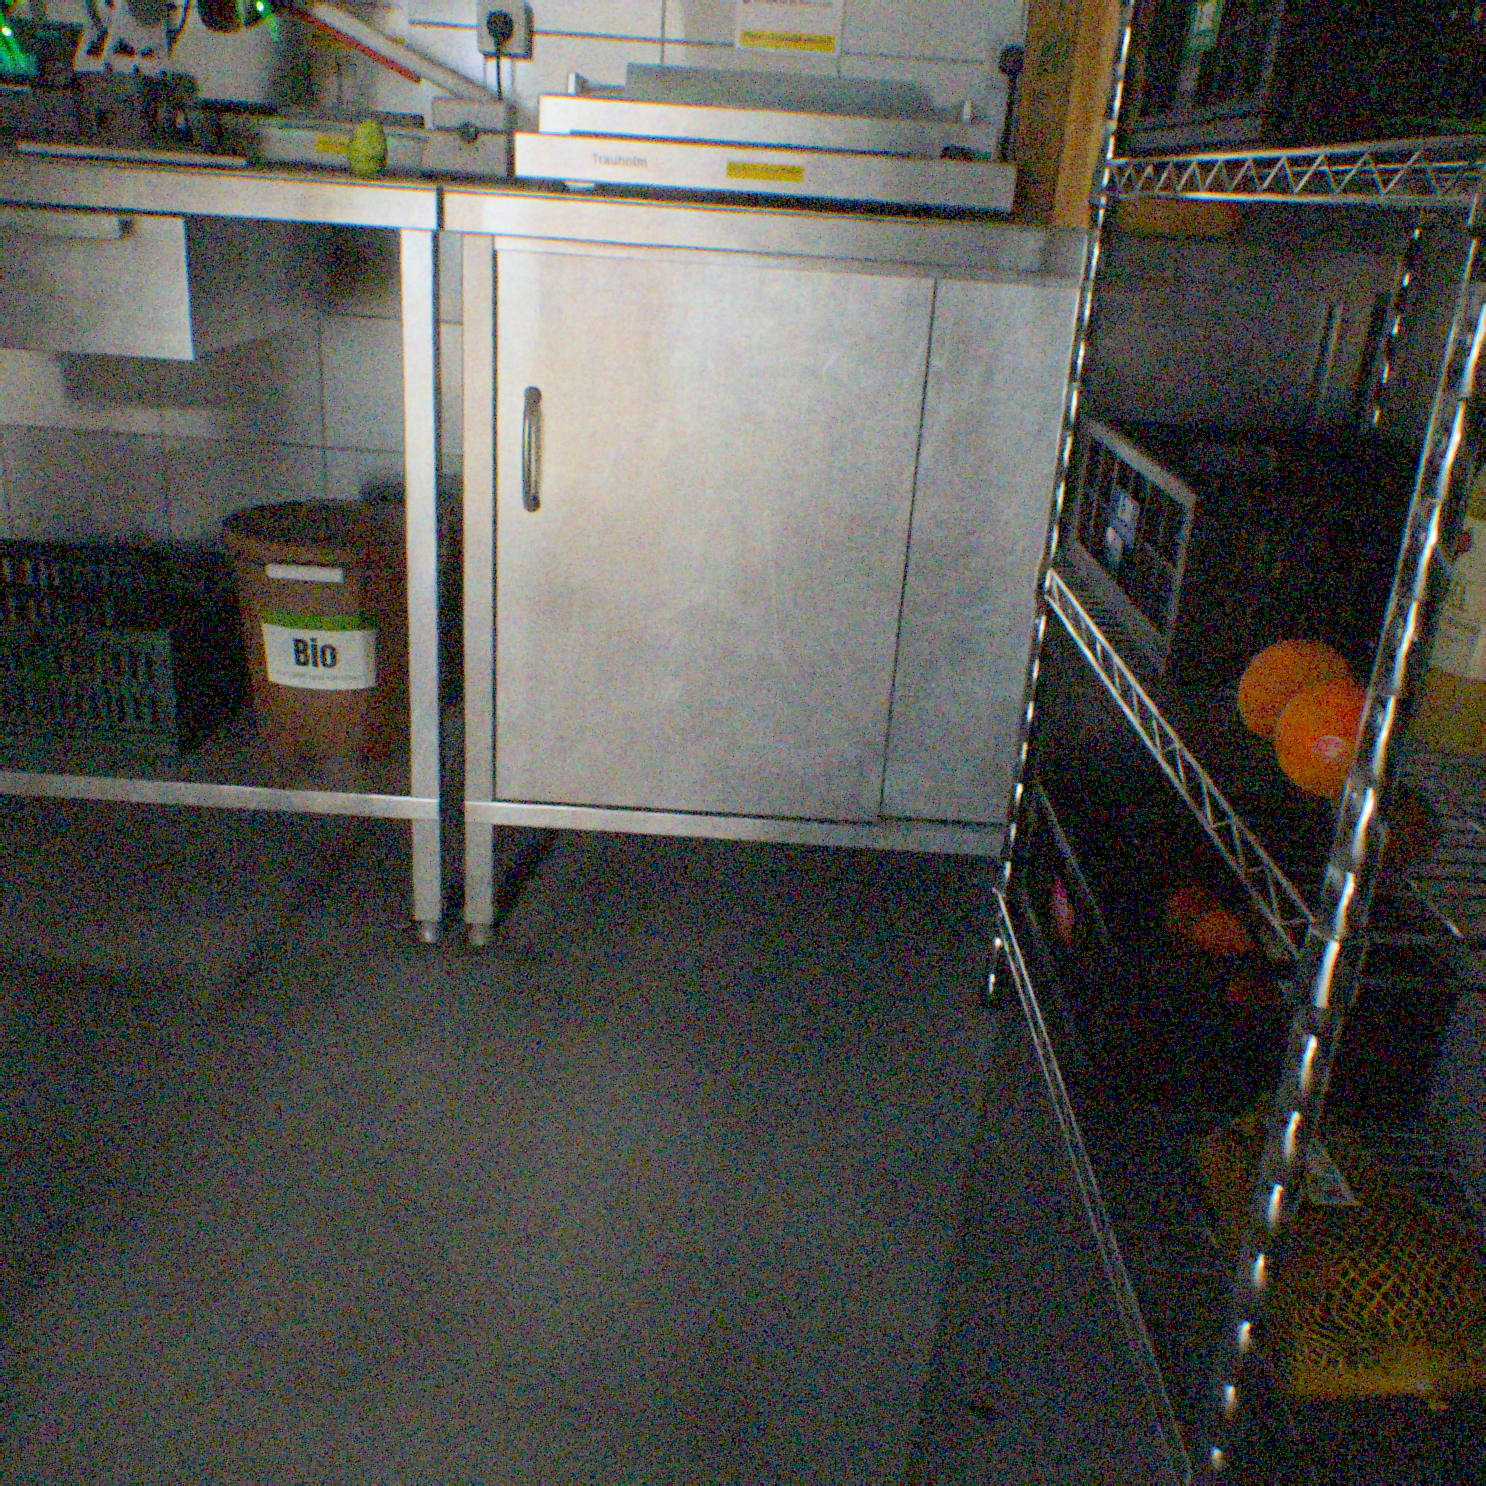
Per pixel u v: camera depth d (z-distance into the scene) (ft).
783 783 5.867
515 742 5.823
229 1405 3.819
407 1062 5.311
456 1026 5.552
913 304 5.204
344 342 7.312
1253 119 3.484
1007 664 5.750
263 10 6.033
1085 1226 4.697
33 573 7.111
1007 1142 5.088
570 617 5.635
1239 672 3.894
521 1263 4.376
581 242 5.129
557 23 6.787
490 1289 4.267
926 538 5.577
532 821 5.923
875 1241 4.566
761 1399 3.946
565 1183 4.733
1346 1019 4.268
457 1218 4.544
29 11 6.666
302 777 6.013
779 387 5.314
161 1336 4.025
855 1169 4.894
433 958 6.016
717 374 5.301
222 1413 3.794
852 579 5.564
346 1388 3.894
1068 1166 4.983
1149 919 5.496
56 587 7.134
